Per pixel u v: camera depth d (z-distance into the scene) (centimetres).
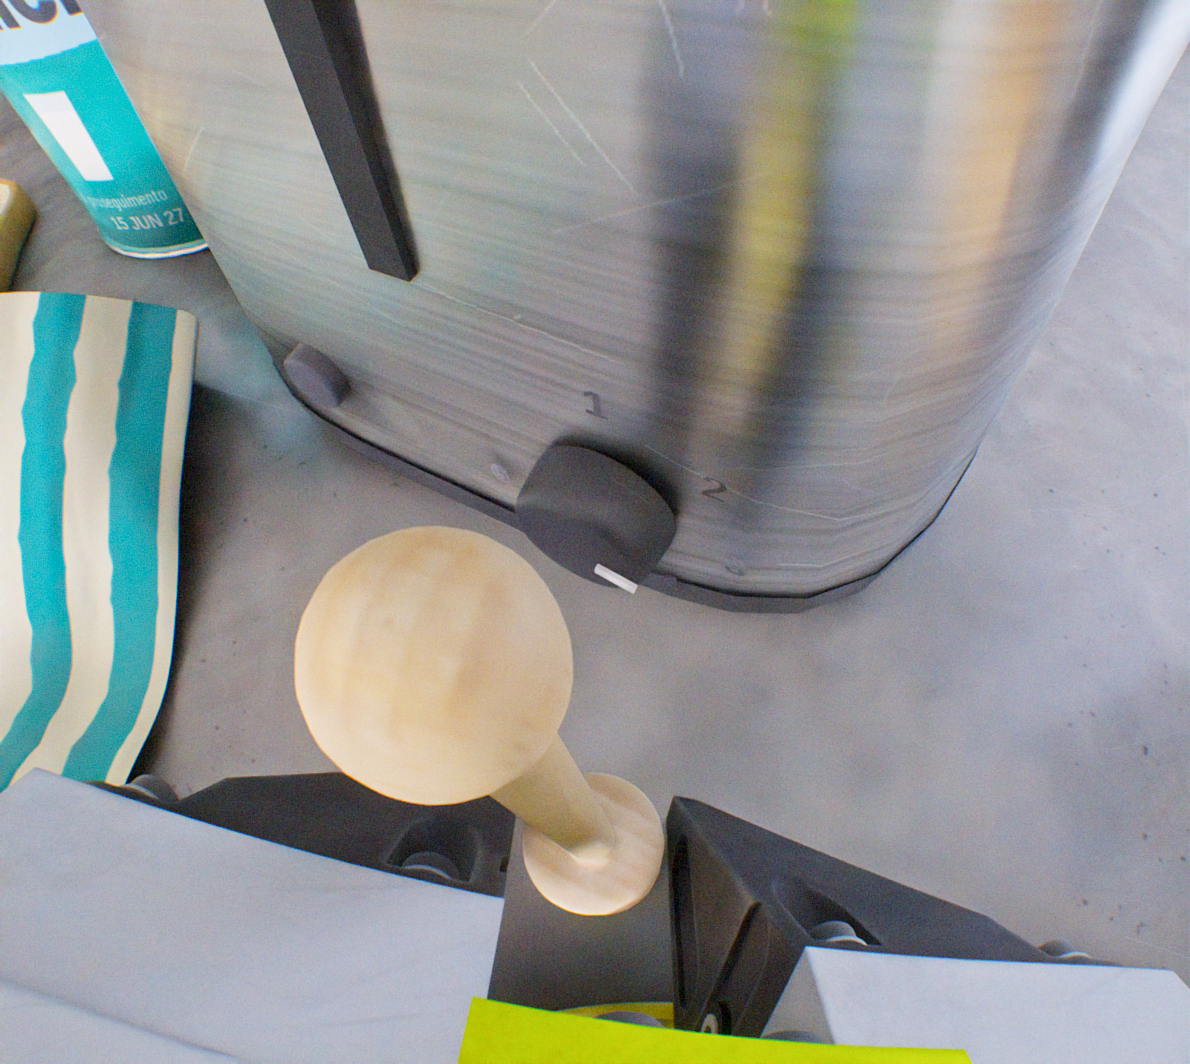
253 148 8.7
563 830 6.5
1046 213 6.2
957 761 12.7
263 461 17.2
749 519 10.7
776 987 6.0
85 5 8.1
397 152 7.6
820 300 7.0
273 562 15.9
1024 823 12.1
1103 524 14.7
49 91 16.1
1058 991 5.5
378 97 7.0
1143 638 13.4
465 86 6.4
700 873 9.5
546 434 11.0
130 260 21.7
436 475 14.6
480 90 6.4
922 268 6.5
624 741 13.4
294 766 13.7
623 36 5.3
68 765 12.9
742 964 7.2
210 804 6.4
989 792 12.4
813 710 13.4
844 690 13.5
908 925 7.1
